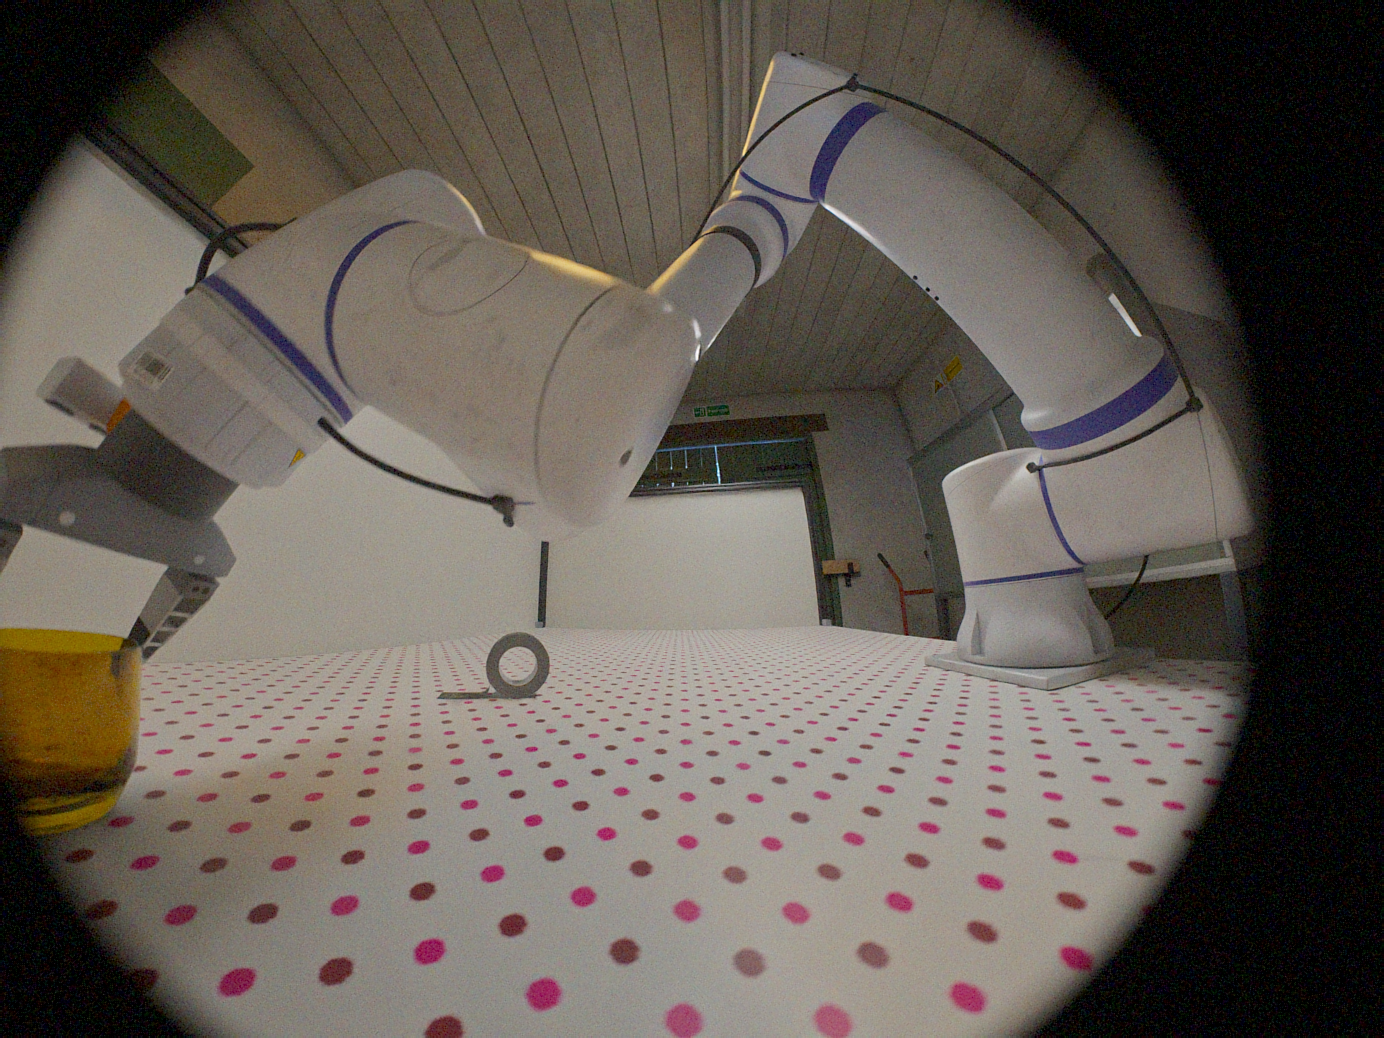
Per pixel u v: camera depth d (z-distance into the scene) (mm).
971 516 338
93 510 64
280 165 624
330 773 154
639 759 218
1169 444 114
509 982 57
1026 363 206
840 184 255
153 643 105
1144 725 90
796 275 1429
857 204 257
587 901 92
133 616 225
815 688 368
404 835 117
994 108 480
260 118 501
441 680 420
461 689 385
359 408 152
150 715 141
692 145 904
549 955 68
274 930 51
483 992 52
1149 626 536
